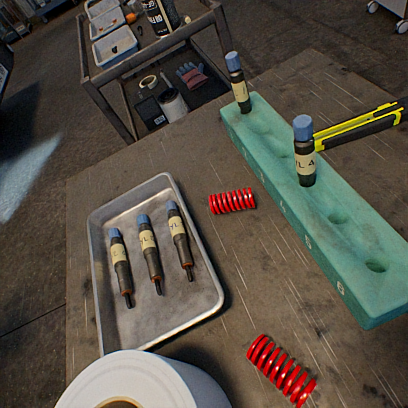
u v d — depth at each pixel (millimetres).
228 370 310
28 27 5678
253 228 398
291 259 355
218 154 508
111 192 555
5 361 1458
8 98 3847
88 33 1214
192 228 391
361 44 1871
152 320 370
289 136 388
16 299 1677
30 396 1302
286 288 337
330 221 327
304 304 321
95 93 869
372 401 256
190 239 421
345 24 2060
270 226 391
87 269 465
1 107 3739
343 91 487
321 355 288
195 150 537
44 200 2156
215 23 844
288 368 267
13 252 1935
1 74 2755
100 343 343
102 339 346
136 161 583
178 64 1540
